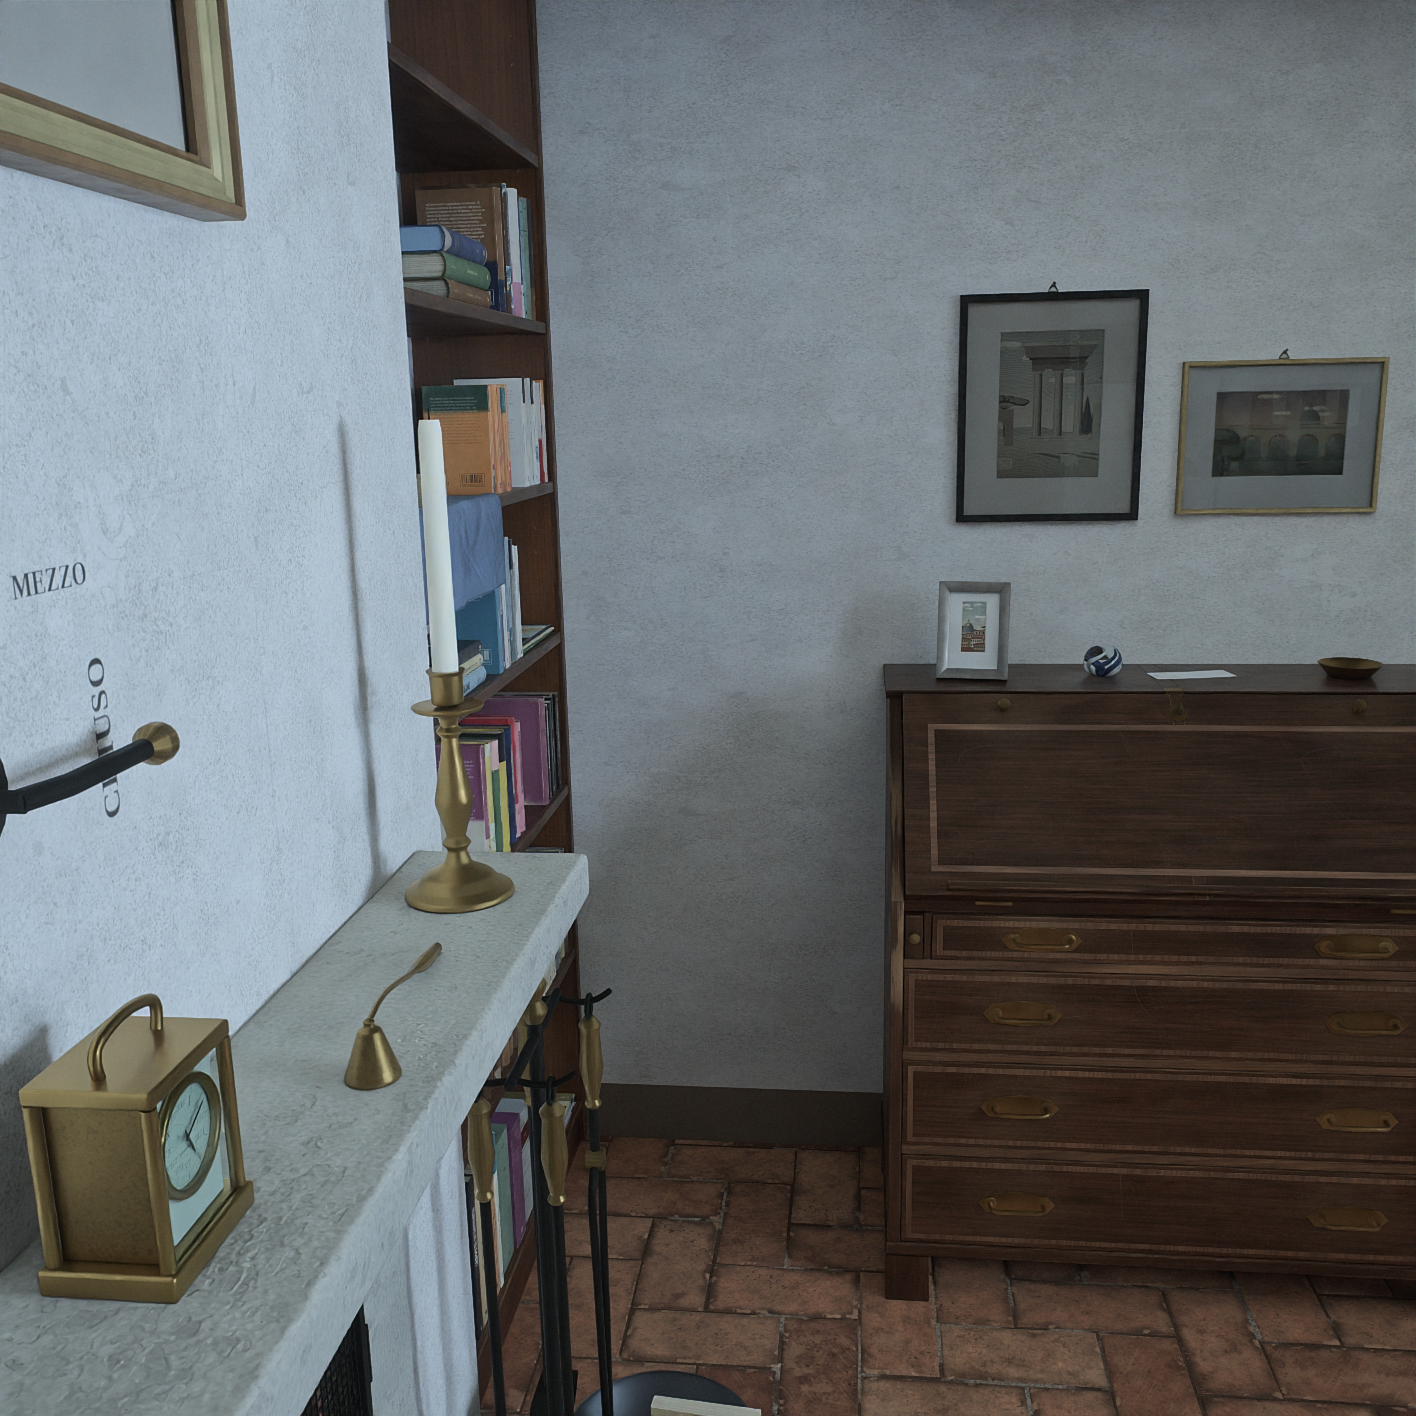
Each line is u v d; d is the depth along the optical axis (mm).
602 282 2544
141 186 735
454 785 1122
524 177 2492
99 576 747
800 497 2593
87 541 735
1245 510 2490
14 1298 637
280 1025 916
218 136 833
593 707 2733
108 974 757
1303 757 2256
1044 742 2316
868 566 2608
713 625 2667
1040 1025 2248
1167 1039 2229
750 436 2577
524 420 2427
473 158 2377
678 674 2698
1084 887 2166
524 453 2431
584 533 2655
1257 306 2426
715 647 2677
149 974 801
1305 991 2185
